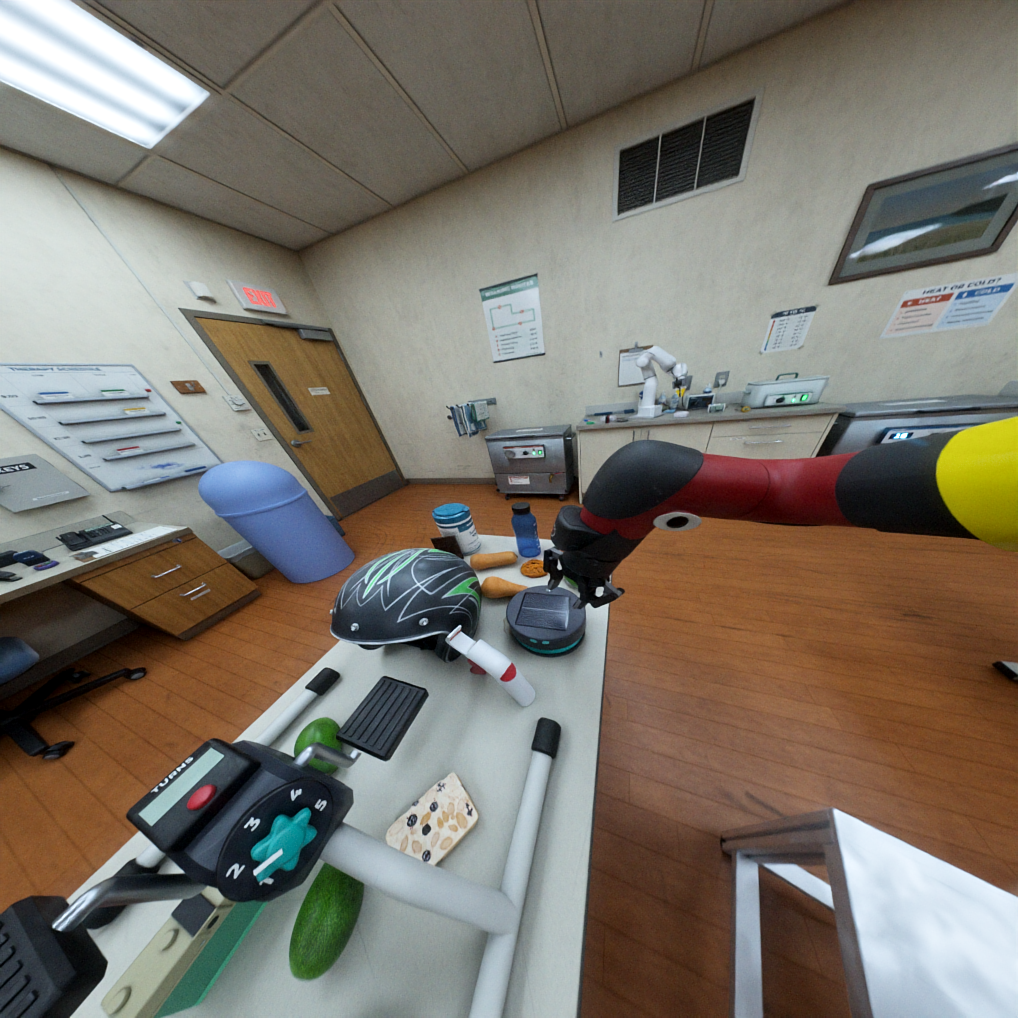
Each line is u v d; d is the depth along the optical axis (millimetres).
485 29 1074
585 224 1771
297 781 228
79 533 1430
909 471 168
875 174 1370
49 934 154
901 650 1028
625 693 1011
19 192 1297
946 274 1492
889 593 1259
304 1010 240
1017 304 1486
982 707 848
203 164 1470
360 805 358
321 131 1381
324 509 2751
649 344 2066
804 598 1292
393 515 2852
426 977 247
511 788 355
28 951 148
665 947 562
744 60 1287
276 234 2116
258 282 2147
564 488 2520
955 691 893
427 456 3427
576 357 2262
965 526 148
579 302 2030
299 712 465
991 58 1134
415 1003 237
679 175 1650
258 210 1848
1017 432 137
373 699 393
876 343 1726
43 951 148
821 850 384
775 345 1866
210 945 253
